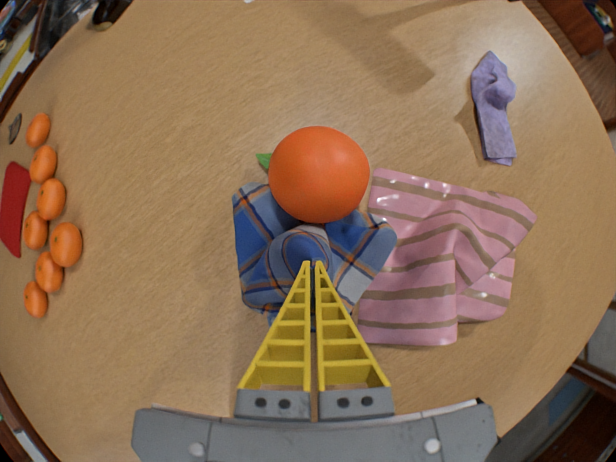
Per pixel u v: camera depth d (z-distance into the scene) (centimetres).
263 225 32.5
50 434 33.9
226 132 34.1
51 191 30.1
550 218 33.9
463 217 28.4
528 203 33.9
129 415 33.9
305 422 9.0
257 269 29.2
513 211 26.8
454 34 34.2
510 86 31.5
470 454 6.0
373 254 31.9
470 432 6.8
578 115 34.0
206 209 34.1
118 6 31.8
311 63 34.2
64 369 34.0
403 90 34.1
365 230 31.7
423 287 27.5
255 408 9.0
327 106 34.1
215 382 33.9
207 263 34.0
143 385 33.9
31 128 29.4
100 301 34.1
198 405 33.9
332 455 6.9
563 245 33.9
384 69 34.1
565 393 123.7
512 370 33.8
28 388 34.0
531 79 34.1
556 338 33.8
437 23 34.2
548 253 33.9
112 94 34.3
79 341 34.0
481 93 30.8
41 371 34.0
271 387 33.9
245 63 34.2
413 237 32.2
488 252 26.3
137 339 34.0
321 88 34.1
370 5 34.2
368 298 33.3
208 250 34.0
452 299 25.9
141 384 33.9
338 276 32.4
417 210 33.4
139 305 34.0
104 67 34.3
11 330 34.1
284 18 34.2
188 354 34.0
